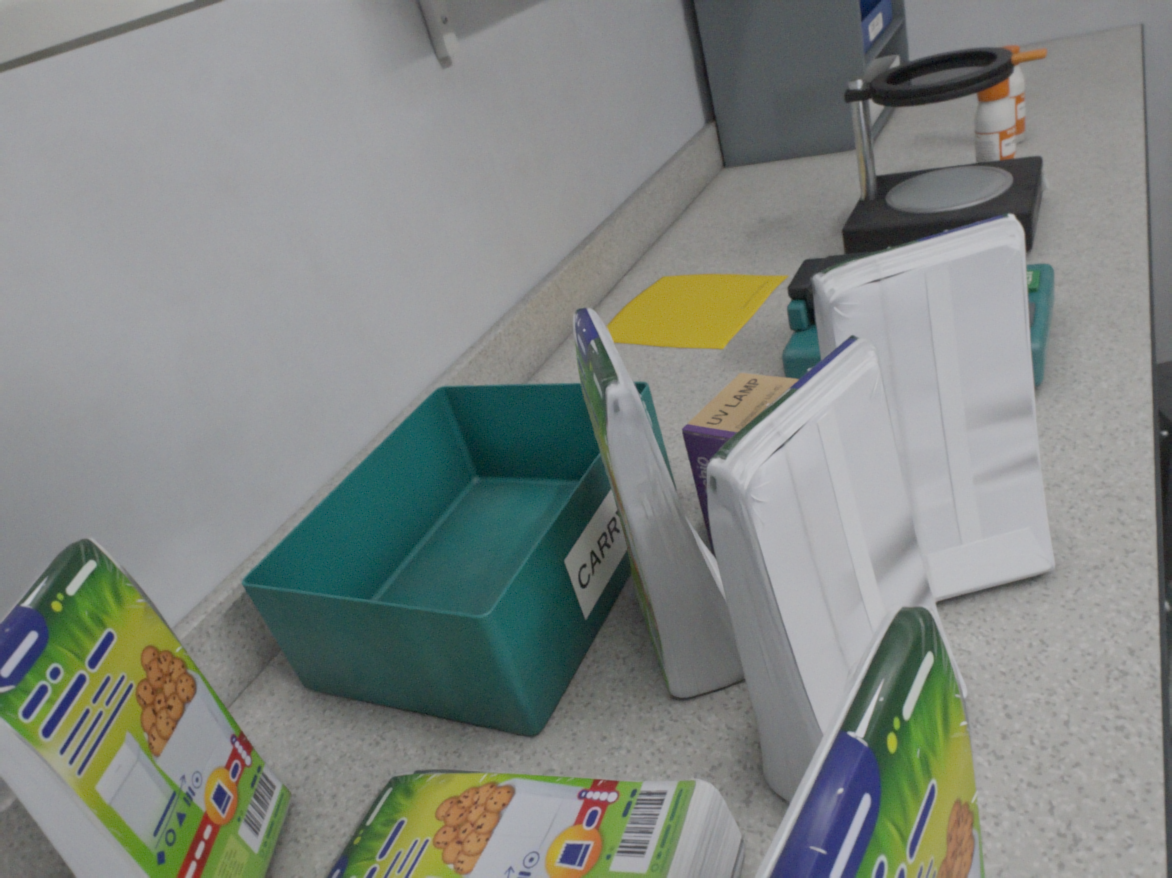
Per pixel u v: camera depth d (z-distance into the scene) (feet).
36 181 1.755
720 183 4.430
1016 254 1.499
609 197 3.738
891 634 0.812
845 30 4.010
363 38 2.501
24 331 1.743
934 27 5.180
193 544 2.079
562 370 3.134
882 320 1.538
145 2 0.681
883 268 1.502
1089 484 1.930
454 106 2.851
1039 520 1.695
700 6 4.224
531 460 2.502
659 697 1.762
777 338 2.891
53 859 1.754
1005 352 1.573
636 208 3.809
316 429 2.392
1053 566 1.720
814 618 1.278
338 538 2.168
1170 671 2.194
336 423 2.453
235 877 1.564
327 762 1.863
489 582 2.205
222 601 2.074
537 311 3.175
